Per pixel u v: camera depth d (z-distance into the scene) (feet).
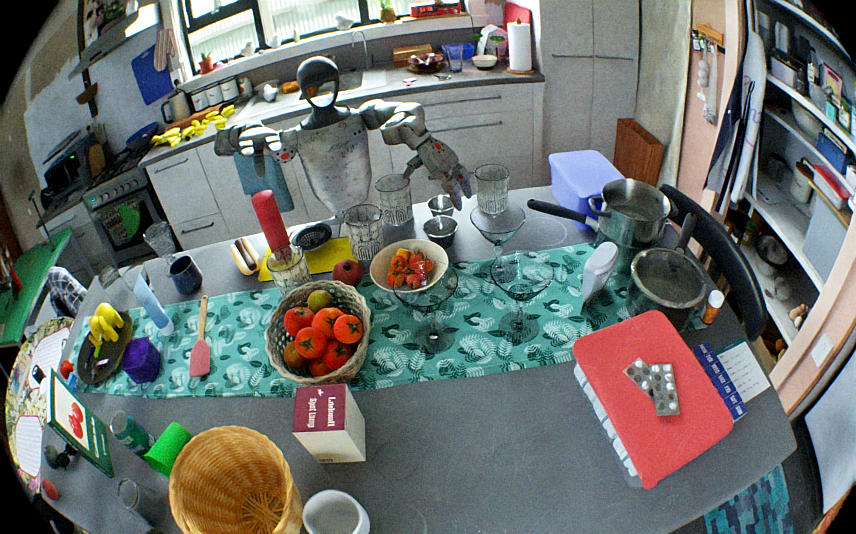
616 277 2.829
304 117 6.128
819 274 3.316
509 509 1.776
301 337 2.237
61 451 1.863
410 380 2.406
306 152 3.629
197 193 6.640
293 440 2.152
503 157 7.161
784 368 3.663
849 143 2.098
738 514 3.393
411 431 2.164
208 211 6.941
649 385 1.853
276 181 6.565
